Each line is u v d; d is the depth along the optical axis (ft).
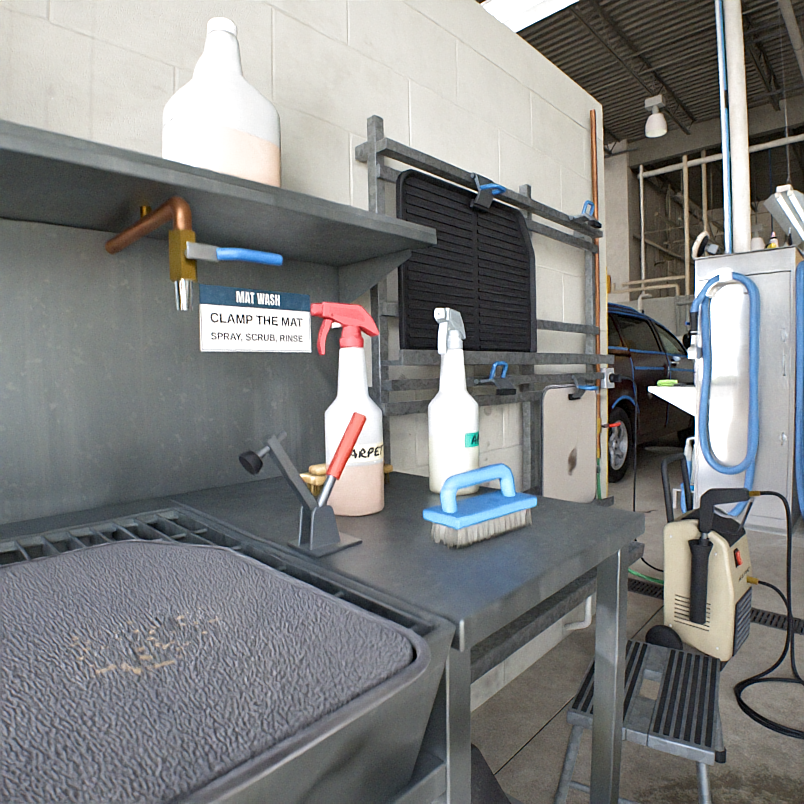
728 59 11.299
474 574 1.696
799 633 6.329
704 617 5.522
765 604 7.191
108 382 2.656
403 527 2.232
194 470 3.000
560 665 5.942
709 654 5.621
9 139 1.612
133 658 1.148
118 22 2.676
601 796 2.390
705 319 10.884
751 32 20.953
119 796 0.747
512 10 9.714
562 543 1.973
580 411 5.958
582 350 6.687
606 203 36.842
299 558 1.884
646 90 26.351
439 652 1.323
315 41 3.612
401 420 4.329
